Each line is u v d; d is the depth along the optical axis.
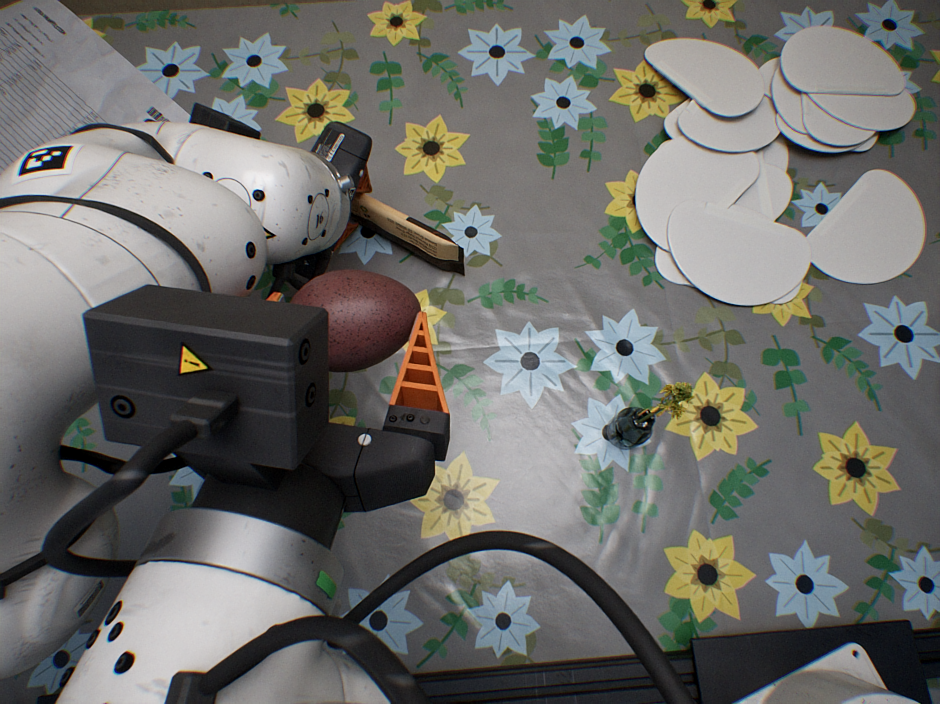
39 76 0.656
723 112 0.604
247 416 0.181
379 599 0.221
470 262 0.594
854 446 0.543
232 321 0.178
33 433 0.188
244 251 0.289
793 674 0.450
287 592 0.209
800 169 0.629
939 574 0.511
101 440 0.540
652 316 0.579
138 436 0.189
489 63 0.666
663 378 0.561
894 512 0.526
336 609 0.257
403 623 0.497
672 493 0.530
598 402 0.553
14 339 0.178
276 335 0.172
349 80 0.658
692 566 0.512
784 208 0.609
